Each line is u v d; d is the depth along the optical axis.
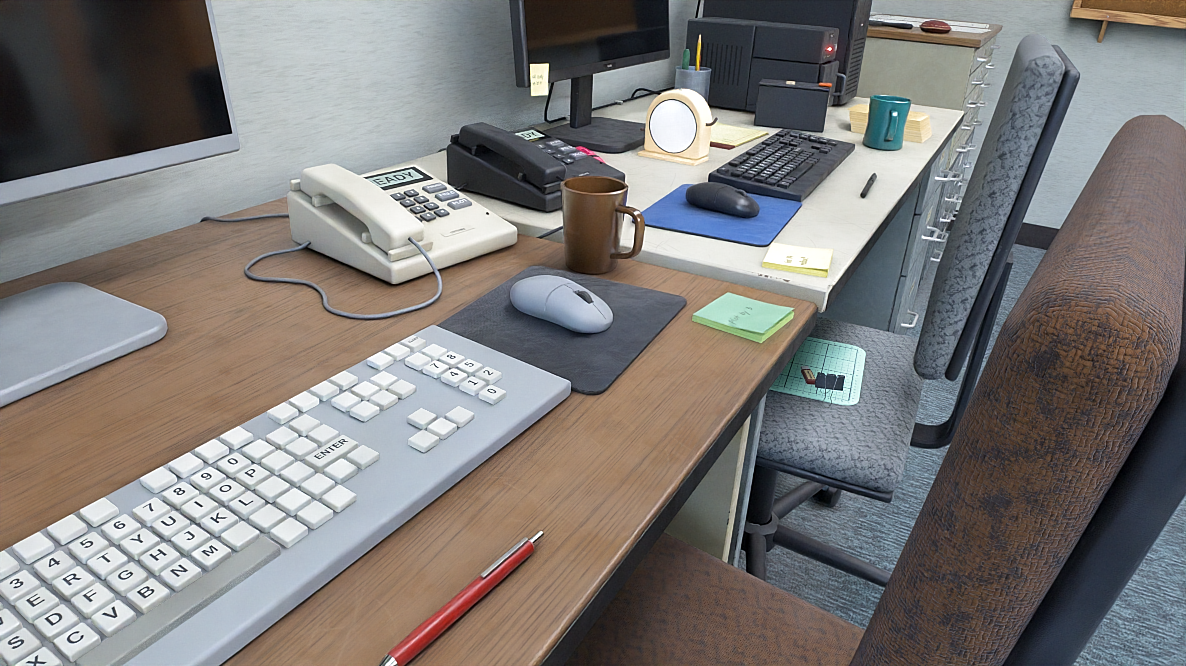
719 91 1.869
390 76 1.277
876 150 1.547
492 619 0.426
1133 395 0.190
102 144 0.697
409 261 0.834
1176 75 2.898
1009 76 1.077
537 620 0.427
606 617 0.797
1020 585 0.224
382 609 0.429
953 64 2.327
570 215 0.858
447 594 0.441
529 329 0.744
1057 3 3.008
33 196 0.654
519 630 0.420
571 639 0.434
